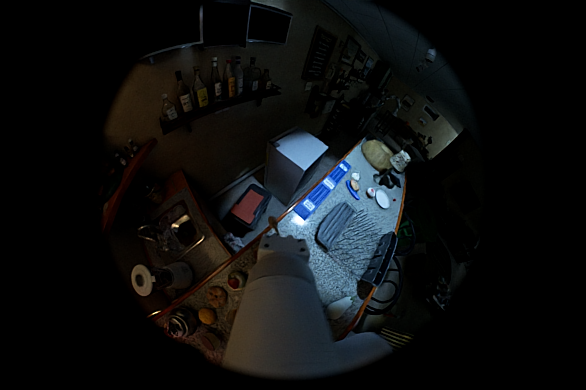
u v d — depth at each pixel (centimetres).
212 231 72.7
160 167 70.2
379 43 97.8
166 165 74.3
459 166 146.6
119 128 29.9
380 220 73.7
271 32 51.0
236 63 59.3
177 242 70.6
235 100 77.3
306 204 67.6
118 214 38.4
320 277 49.8
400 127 445.3
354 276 52.0
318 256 55.2
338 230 61.3
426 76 94.1
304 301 6.8
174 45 25.0
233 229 145.0
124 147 36.1
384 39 75.7
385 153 95.3
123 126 31.7
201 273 56.7
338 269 53.1
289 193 148.1
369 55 157.9
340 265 54.3
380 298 124.0
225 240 78.2
